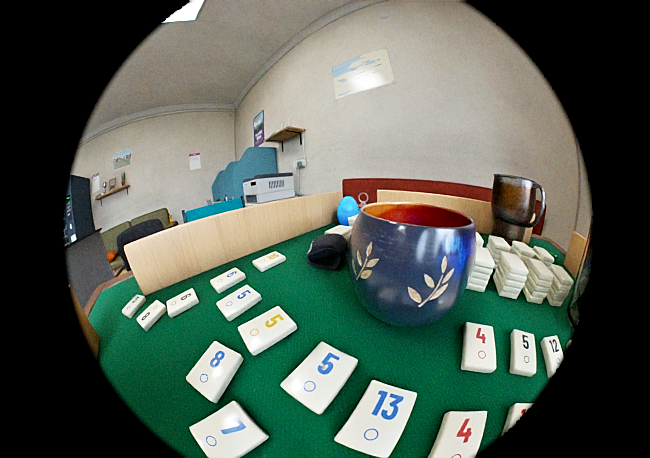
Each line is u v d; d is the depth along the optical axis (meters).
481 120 0.410
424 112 0.615
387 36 0.453
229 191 1.881
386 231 0.070
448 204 0.278
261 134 1.699
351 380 0.060
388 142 0.830
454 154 0.599
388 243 0.068
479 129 0.442
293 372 0.061
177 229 0.133
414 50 0.427
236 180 1.293
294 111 1.232
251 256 0.215
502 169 0.424
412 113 0.663
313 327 0.100
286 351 0.080
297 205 0.277
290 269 0.180
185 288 0.129
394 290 0.067
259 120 1.657
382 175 0.931
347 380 0.061
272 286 0.148
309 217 0.305
